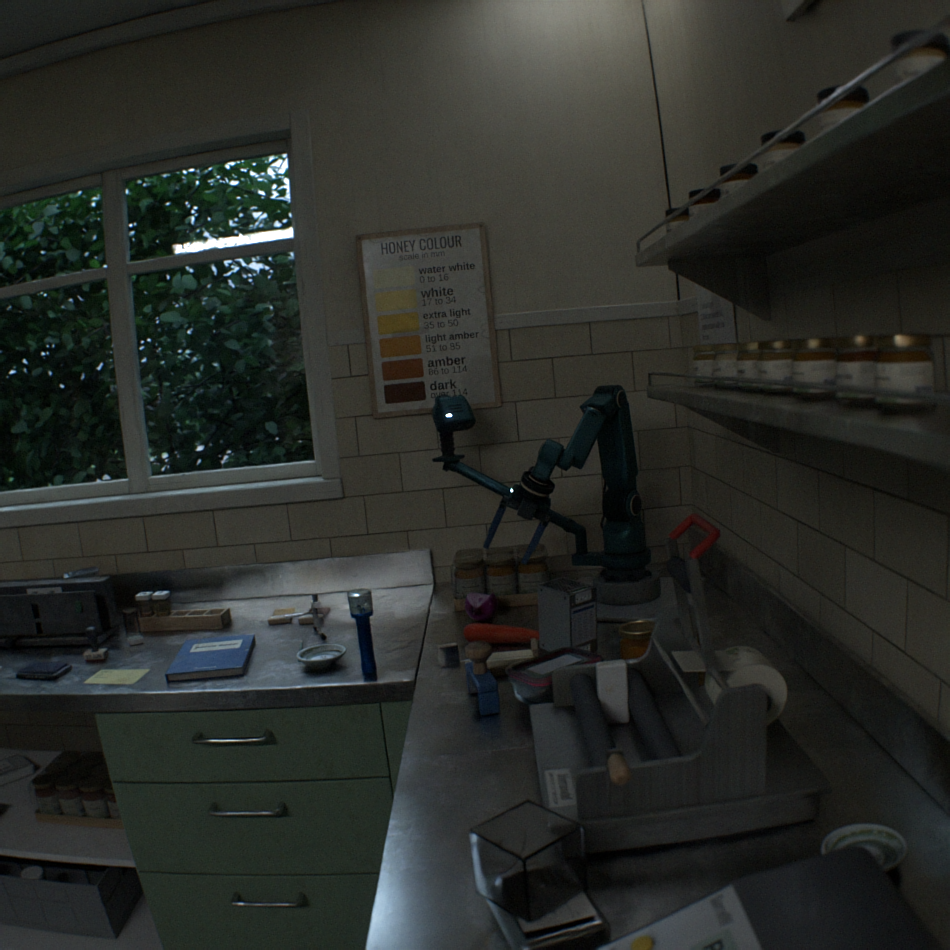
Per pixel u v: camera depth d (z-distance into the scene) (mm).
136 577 2129
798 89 1117
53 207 3023
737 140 1439
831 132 577
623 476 1760
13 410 3291
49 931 1730
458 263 2026
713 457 1874
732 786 857
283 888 1557
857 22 878
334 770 1519
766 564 1547
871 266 975
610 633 1624
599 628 1661
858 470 1096
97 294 3126
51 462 3369
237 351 3335
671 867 830
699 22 1524
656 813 854
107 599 1868
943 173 641
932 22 705
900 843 759
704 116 1617
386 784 1522
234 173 3078
